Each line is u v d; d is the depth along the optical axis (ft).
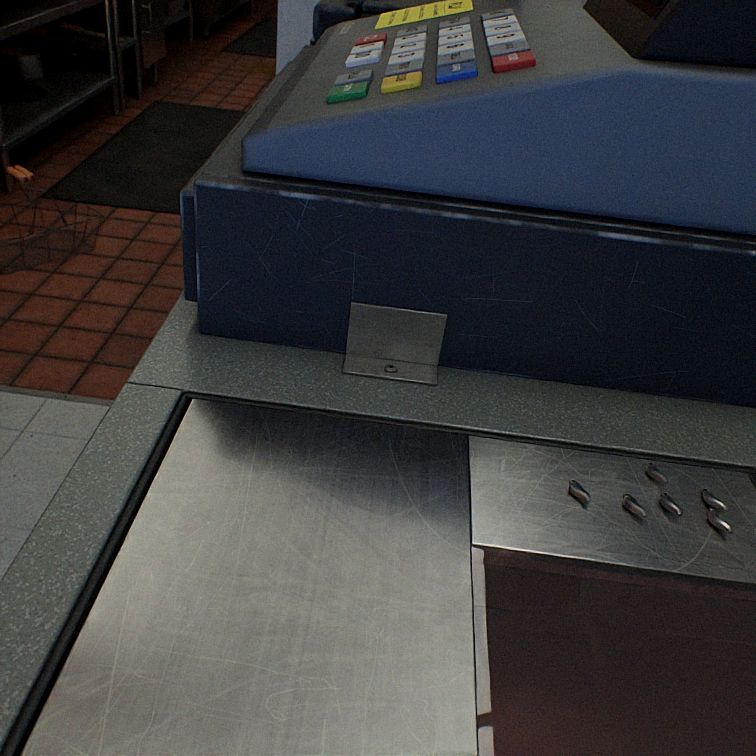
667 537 1.218
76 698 0.897
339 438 1.346
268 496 1.208
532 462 1.343
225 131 12.634
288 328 1.558
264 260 1.472
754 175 1.349
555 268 1.421
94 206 9.681
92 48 12.506
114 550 1.102
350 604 1.049
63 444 5.894
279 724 0.895
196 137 12.234
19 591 1.018
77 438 5.968
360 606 1.047
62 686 0.908
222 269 1.493
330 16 2.566
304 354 1.568
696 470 1.368
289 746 0.874
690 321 1.457
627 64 1.277
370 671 0.965
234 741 0.872
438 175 1.406
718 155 1.335
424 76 1.494
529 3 1.967
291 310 1.532
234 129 1.812
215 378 1.467
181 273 8.409
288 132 1.390
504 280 1.446
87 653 0.948
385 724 0.907
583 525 1.223
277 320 1.549
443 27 1.856
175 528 1.133
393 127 1.363
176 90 14.524
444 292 1.474
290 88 1.670
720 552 1.202
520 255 1.413
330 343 1.569
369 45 1.839
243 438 1.321
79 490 1.184
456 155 1.381
